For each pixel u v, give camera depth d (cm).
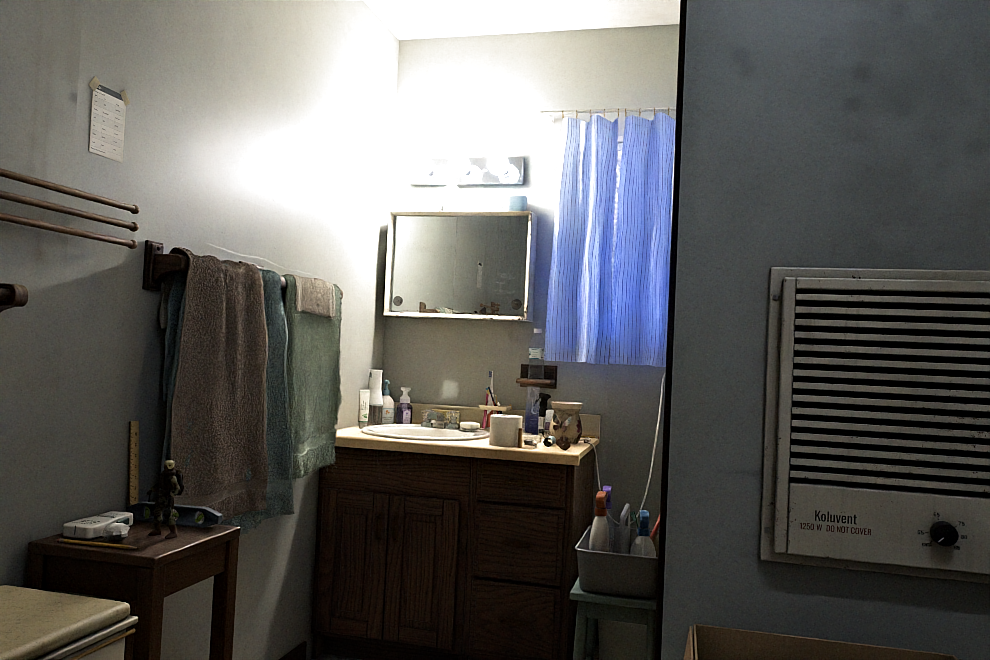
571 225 306.0
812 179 102.6
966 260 97.8
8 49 148.5
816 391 100.1
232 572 172.4
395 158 335.6
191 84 201.9
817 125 102.7
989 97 97.9
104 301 175.0
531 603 256.6
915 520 95.2
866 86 101.4
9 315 150.9
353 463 276.0
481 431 302.4
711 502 104.0
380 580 269.6
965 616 96.2
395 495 269.9
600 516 223.7
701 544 104.0
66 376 165.2
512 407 318.6
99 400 174.7
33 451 157.7
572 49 318.7
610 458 308.2
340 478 277.0
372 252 318.3
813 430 100.0
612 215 303.0
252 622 240.2
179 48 196.8
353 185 298.5
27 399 155.8
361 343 311.1
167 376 190.4
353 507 274.1
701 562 104.0
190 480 190.6
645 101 310.6
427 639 264.7
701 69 106.6
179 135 198.0
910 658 93.6
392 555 269.0
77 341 167.8
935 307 97.2
